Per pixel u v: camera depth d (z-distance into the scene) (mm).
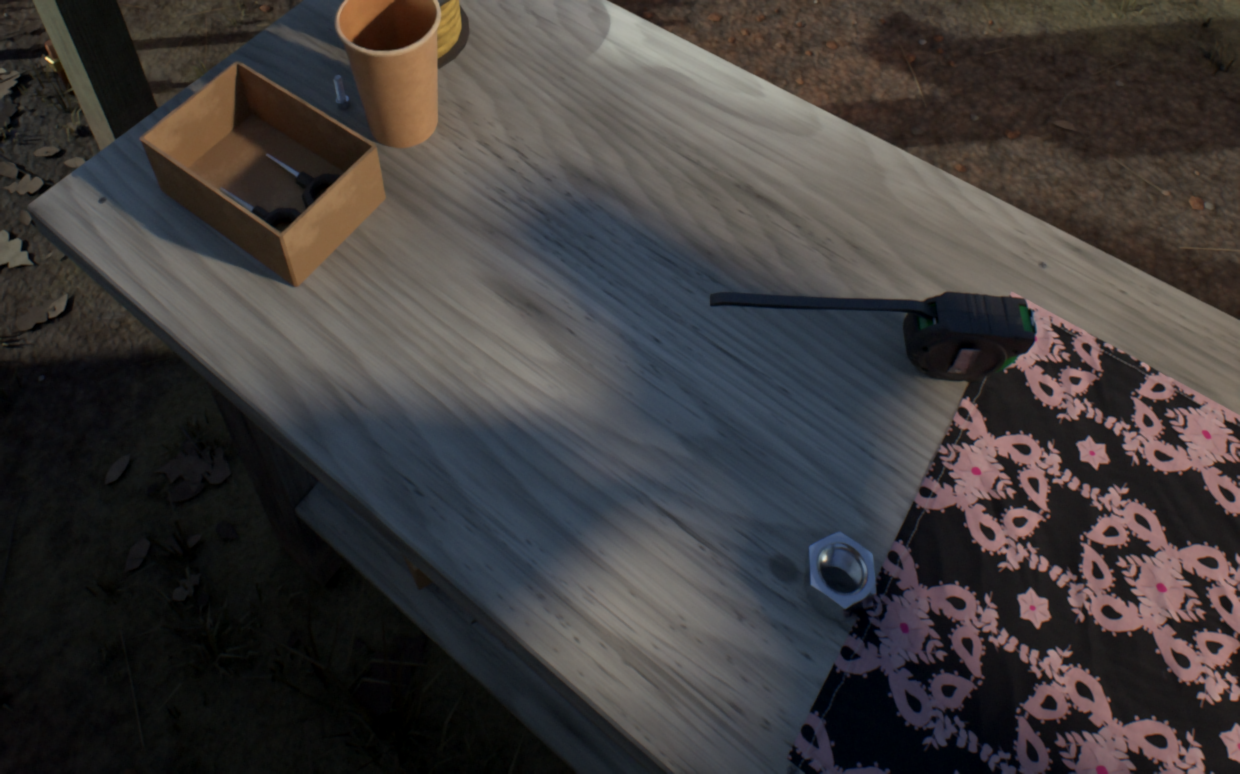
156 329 864
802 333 834
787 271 874
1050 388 797
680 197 930
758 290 862
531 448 770
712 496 744
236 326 844
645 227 907
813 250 889
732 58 2221
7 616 1467
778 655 672
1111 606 689
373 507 741
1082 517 730
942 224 906
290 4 2358
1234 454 760
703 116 997
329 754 1346
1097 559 710
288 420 787
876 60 2212
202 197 880
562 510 738
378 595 1480
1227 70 2168
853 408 789
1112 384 799
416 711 1379
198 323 846
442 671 1412
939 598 694
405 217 918
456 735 1360
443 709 1381
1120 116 2095
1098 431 773
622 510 737
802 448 767
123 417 1672
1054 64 2199
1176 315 841
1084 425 777
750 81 1028
